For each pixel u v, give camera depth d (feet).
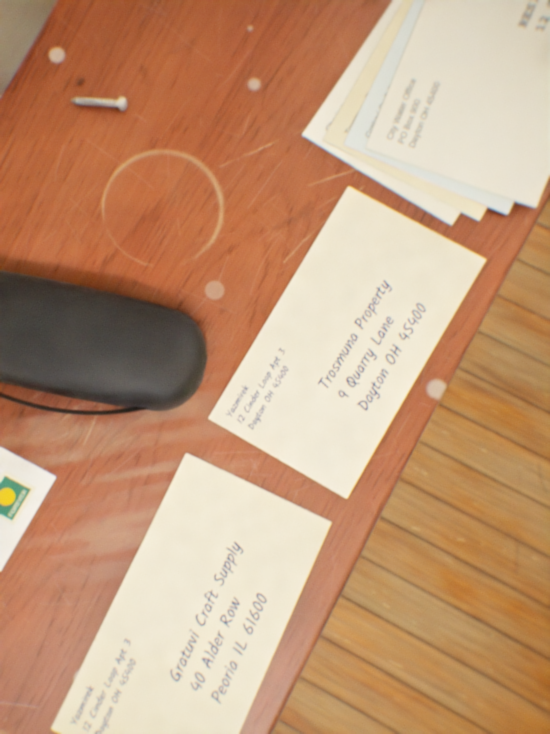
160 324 1.023
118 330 1.012
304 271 1.156
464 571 3.654
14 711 1.069
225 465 1.117
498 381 3.785
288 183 1.179
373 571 3.654
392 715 3.563
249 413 1.125
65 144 1.188
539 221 3.900
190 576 1.091
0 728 1.068
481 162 1.166
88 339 1.006
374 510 1.108
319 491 1.112
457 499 3.703
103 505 1.109
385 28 1.210
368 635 3.612
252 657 1.076
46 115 1.194
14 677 1.075
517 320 3.828
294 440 1.119
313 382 1.131
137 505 1.109
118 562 1.097
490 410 3.764
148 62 1.207
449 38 1.194
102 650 1.077
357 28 1.214
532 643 3.610
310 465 1.114
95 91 1.200
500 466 3.725
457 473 3.721
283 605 1.086
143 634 1.080
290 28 1.214
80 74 1.204
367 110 1.183
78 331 1.008
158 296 1.154
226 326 1.147
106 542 1.101
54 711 1.069
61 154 1.186
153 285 1.156
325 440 1.119
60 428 1.125
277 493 1.111
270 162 1.184
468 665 3.595
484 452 3.735
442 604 3.633
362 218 1.168
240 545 1.097
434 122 1.176
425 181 1.171
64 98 1.198
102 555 1.099
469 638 3.611
